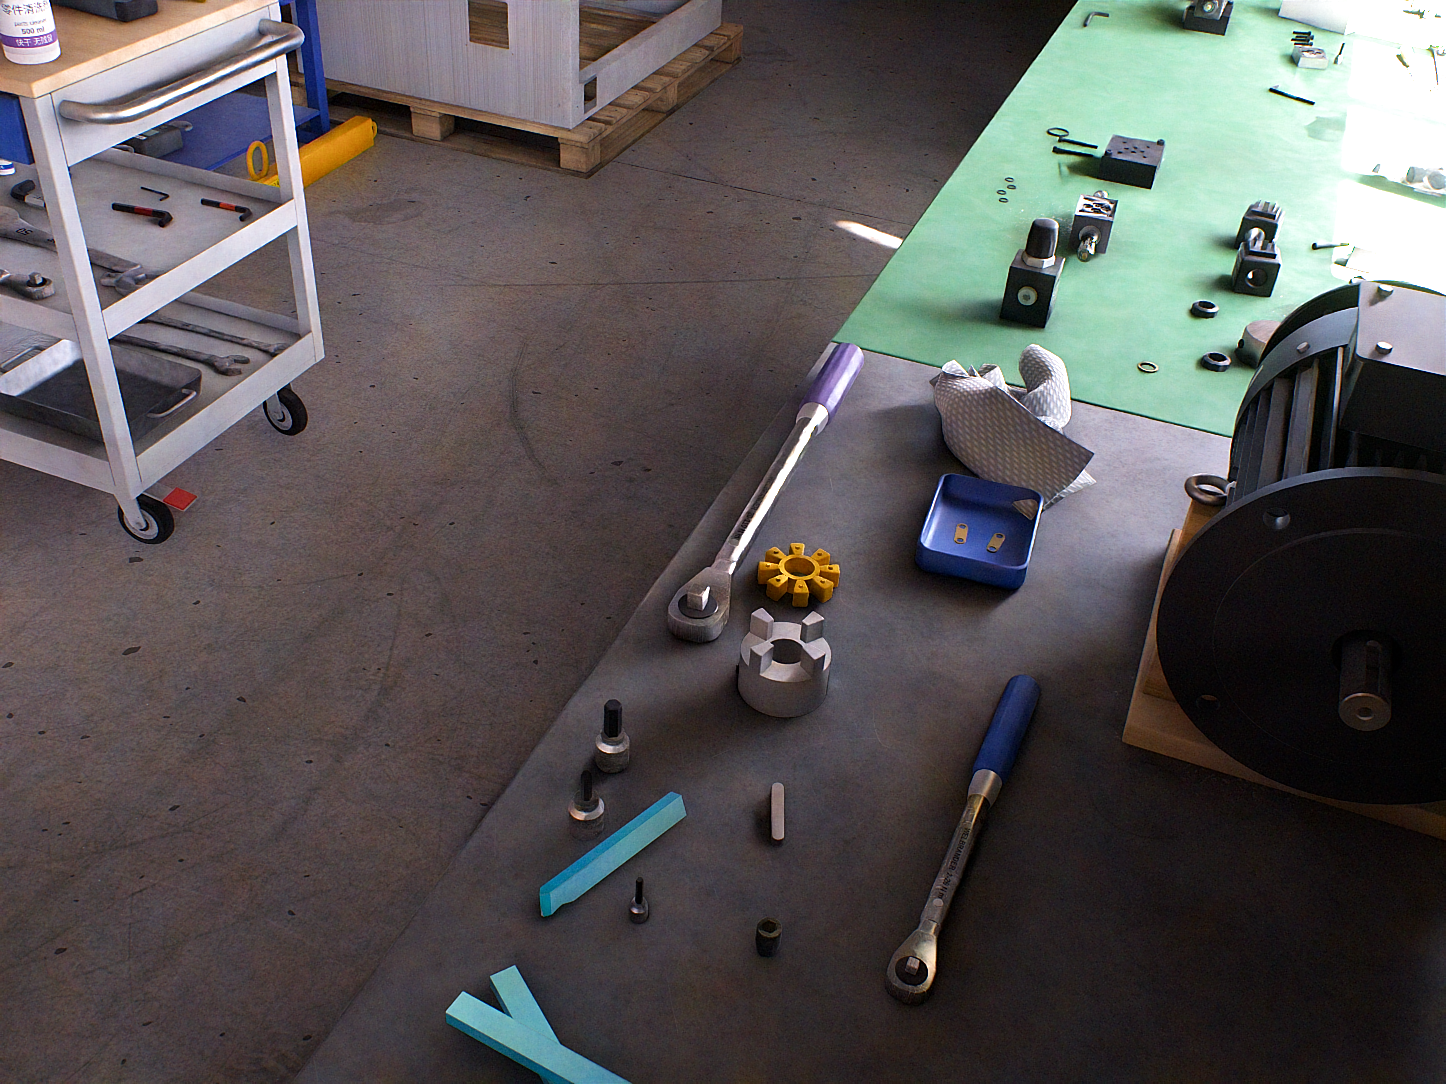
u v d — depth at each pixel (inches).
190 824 77.39
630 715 38.71
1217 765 38.16
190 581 94.18
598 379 118.79
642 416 114.44
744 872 34.51
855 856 35.13
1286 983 32.81
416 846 77.09
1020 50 199.80
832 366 52.41
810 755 37.88
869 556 45.25
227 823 77.60
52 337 104.17
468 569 96.99
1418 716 33.90
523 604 94.31
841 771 37.47
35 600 91.69
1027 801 36.99
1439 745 34.12
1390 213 71.25
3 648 87.85
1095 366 56.41
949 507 47.47
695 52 175.61
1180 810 37.06
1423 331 33.84
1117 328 59.20
